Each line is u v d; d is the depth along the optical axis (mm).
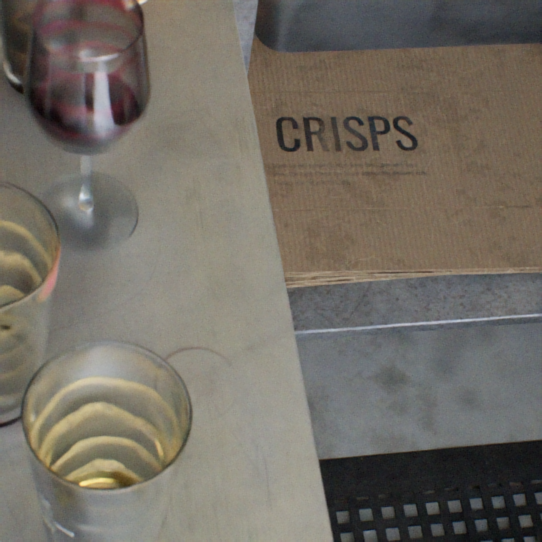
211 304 984
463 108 2044
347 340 2055
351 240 1894
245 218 1027
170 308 979
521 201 1963
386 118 2017
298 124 1993
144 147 1052
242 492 909
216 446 925
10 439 911
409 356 2052
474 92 2063
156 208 1023
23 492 892
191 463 916
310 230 1896
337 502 1907
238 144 1064
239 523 897
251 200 1037
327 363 2030
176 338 966
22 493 892
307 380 2011
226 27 1127
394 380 2027
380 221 1917
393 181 1957
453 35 1474
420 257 1892
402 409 2003
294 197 1923
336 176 1950
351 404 1998
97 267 990
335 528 1886
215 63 1105
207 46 1114
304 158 1961
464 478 1948
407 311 1862
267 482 915
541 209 1959
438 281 1894
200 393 945
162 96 1081
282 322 983
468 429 1997
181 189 1035
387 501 1917
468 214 1940
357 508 1906
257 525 898
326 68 2056
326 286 1869
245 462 921
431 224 1924
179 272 996
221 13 1135
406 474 1942
